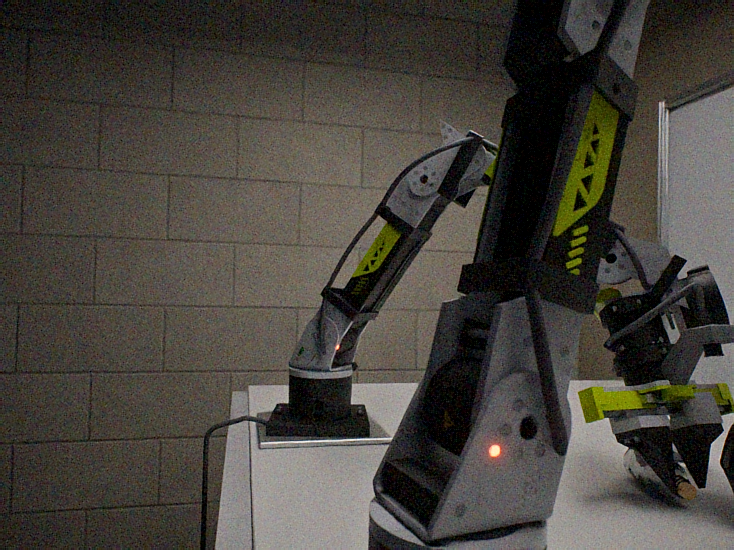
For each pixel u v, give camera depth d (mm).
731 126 1200
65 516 1595
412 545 254
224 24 1717
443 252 1861
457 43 1886
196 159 1692
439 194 700
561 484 597
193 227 1686
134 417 1640
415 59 1852
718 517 517
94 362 1619
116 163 1642
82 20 1628
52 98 1607
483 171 670
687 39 1511
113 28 1647
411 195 716
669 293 568
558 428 267
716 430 560
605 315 610
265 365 1726
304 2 1773
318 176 1773
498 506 263
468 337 321
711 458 708
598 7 299
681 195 1333
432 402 303
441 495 258
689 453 558
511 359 273
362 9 1815
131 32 1657
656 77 1623
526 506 269
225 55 1716
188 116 1689
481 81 1903
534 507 271
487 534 264
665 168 1376
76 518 1601
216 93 1708
